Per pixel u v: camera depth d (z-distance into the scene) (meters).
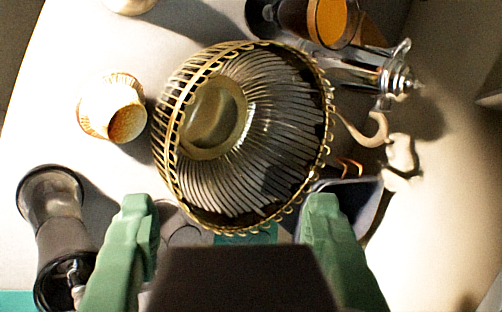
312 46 0.525
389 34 0.692
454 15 0.632
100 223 0.445
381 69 0.441
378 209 0.691
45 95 0.344
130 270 0.116
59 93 0.353
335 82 0.508
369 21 0.592
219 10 0.437
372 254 0.678
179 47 0.424
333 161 0.726
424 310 0.570
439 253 0.577
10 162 0.343
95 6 0.341
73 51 0.346
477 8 0.594
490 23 0.571
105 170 0.423
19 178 0.355
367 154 0.737
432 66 0.657
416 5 0.705
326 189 0.696
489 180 0.536
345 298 0.102
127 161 0.439
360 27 0.585
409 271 0.612
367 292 0.104
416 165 0.649
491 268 0.501
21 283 0.396
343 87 0.505
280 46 0.382
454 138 0.600
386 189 0.687
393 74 0.429
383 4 0.644
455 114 0.606
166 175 0.347
